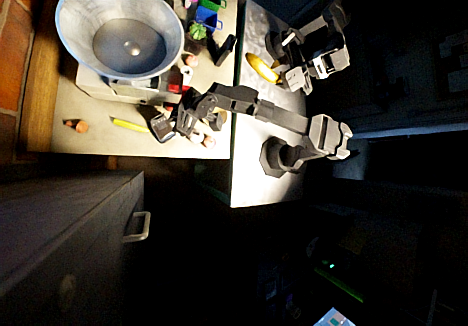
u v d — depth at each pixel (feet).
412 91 5.358
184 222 4.582
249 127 2.358
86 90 1.144
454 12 4.172
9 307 0.175
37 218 0.400
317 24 1.839
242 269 3.621
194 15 1.901
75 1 0.827
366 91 5.607
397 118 5.845
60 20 0.774
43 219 0.399
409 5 5.113
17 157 0.916
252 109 1.144
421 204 4.880
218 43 2.090
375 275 4.559
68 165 1.546
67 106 1.253
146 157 4.089
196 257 4.351
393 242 4.253
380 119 6.441
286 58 1.268
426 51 4.902
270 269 3.207
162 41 1.324
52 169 1.277
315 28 1.921
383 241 4.498
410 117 5.441
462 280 3.908
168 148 1.770
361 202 7.042
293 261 3.590
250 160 2.359
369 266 4.760
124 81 1.176
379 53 5.397
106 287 0.561
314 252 4.037
